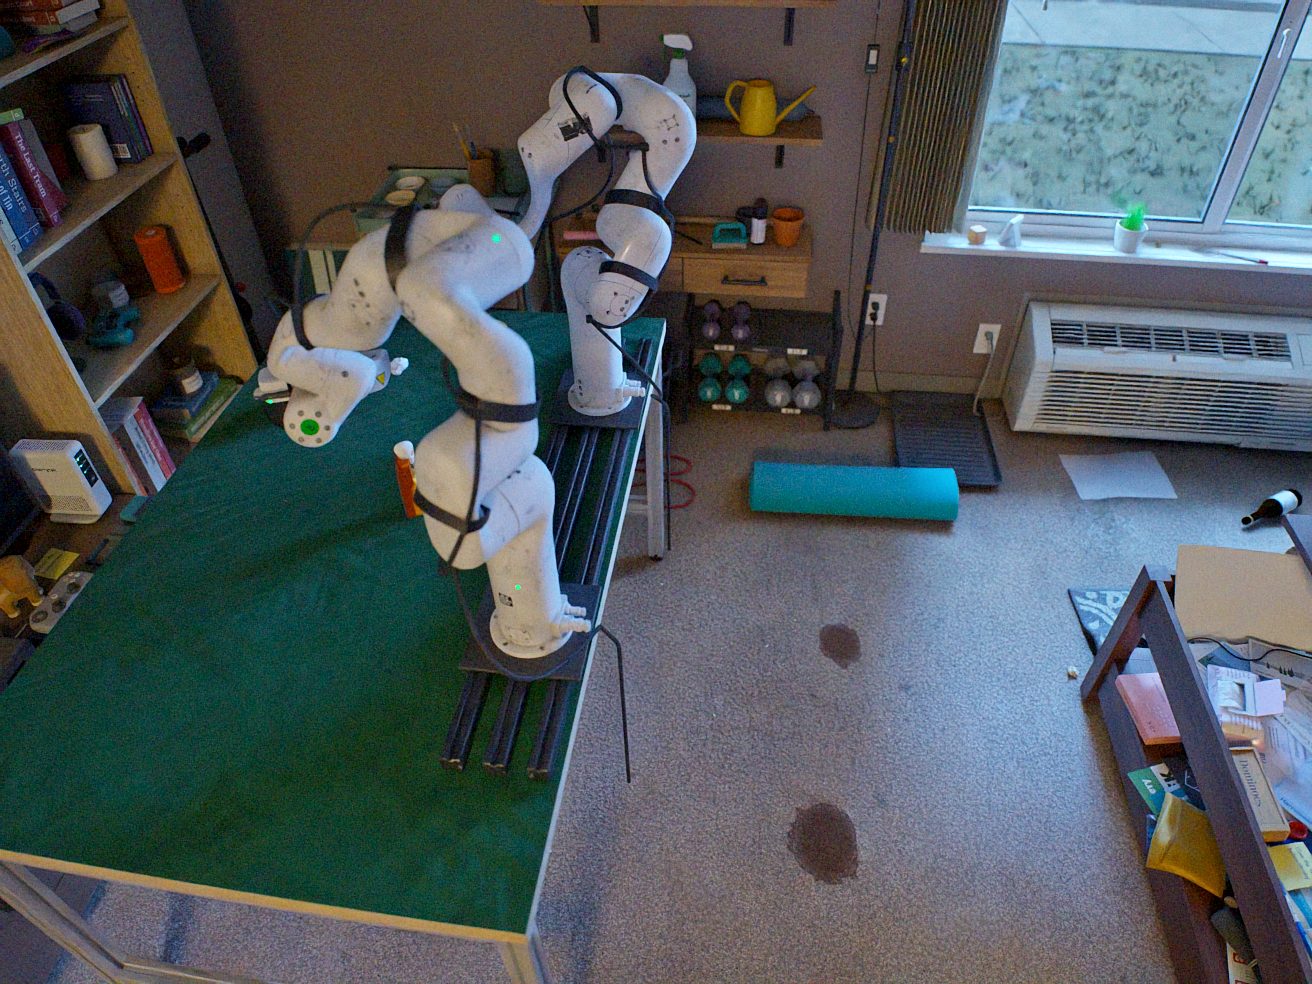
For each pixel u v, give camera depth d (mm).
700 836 1894
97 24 1798
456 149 2688
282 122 2687
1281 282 2647
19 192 1661
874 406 3008
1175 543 2519
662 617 2355
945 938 1719
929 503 2565
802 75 2425
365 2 2421
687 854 1864
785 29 2345
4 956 1473
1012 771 1991
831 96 2454
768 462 2707
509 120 2608
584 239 2637
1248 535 2536
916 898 1781
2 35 1617
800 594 2406
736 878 1823
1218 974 1473
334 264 2943
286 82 2600
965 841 1869
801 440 2905
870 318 2876
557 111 1351
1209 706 1578
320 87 2600
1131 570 2444
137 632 1356
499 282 949
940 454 2829
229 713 1243
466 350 911
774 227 2592
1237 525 2568
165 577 1444
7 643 1588
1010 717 2098
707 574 2468
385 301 990
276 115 2674
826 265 2807
